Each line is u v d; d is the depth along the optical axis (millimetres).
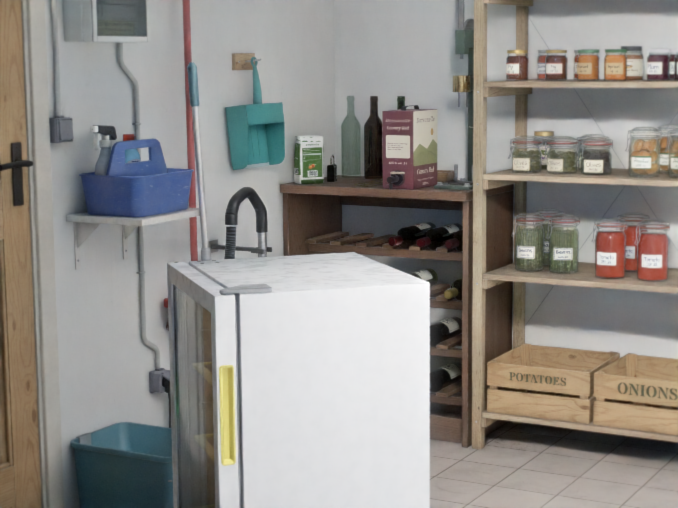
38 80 3751
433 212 5088
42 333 3832
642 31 4629
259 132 4732
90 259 4016
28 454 3833
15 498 3798
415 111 4631
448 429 4764
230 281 2881
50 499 3902
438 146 5044
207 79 4479
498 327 4871
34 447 3853
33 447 3850
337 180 5024
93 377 4062
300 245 5006
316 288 2785
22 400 3798
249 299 2727
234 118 4550
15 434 3782
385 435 2858
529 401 4582
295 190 4866
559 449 4669
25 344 3795
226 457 2769
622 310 4788
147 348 4285
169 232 4349
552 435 4841
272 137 4755
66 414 3965
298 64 4974
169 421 4320
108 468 3900
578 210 4818
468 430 4692
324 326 2784
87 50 3947
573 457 4575
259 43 4738
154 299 4301
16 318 3756
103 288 4077
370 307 2810
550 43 4788
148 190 3833
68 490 3994
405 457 2879
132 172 3925
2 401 3749
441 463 4520
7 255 3710
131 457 3852
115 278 4124
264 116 4618
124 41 3918
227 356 2729
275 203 4895
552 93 4808
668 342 4724
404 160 4655
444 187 4664
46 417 3867
